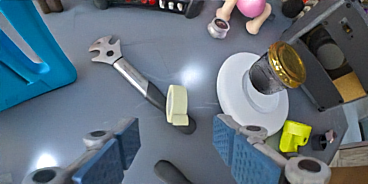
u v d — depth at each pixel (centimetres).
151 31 31.5
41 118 19.7
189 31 34.4
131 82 25.3
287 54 22.7
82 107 22.7
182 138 25.8
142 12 32.7
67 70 19.5
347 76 33.9
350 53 22.6
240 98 27.0
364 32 17.7
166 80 28.6
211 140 27.1
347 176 82.4
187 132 24.3
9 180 13.8
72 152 19.8
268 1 54.3
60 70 18.5
